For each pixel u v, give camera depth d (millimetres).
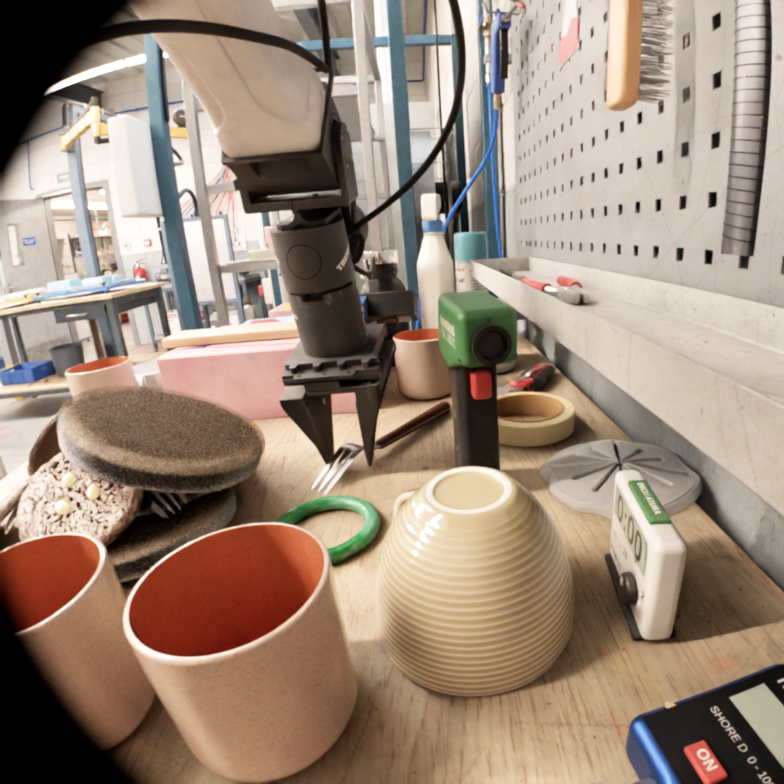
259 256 1209
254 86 219
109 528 261
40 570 192
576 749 175
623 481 258
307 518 345
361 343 384
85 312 2976
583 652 222
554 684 206
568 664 216
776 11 202
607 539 306
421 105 2166
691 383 149
